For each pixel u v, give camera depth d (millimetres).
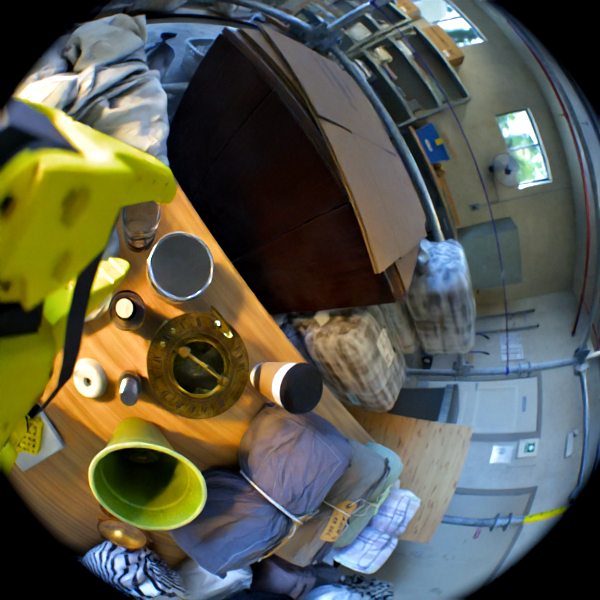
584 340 416
